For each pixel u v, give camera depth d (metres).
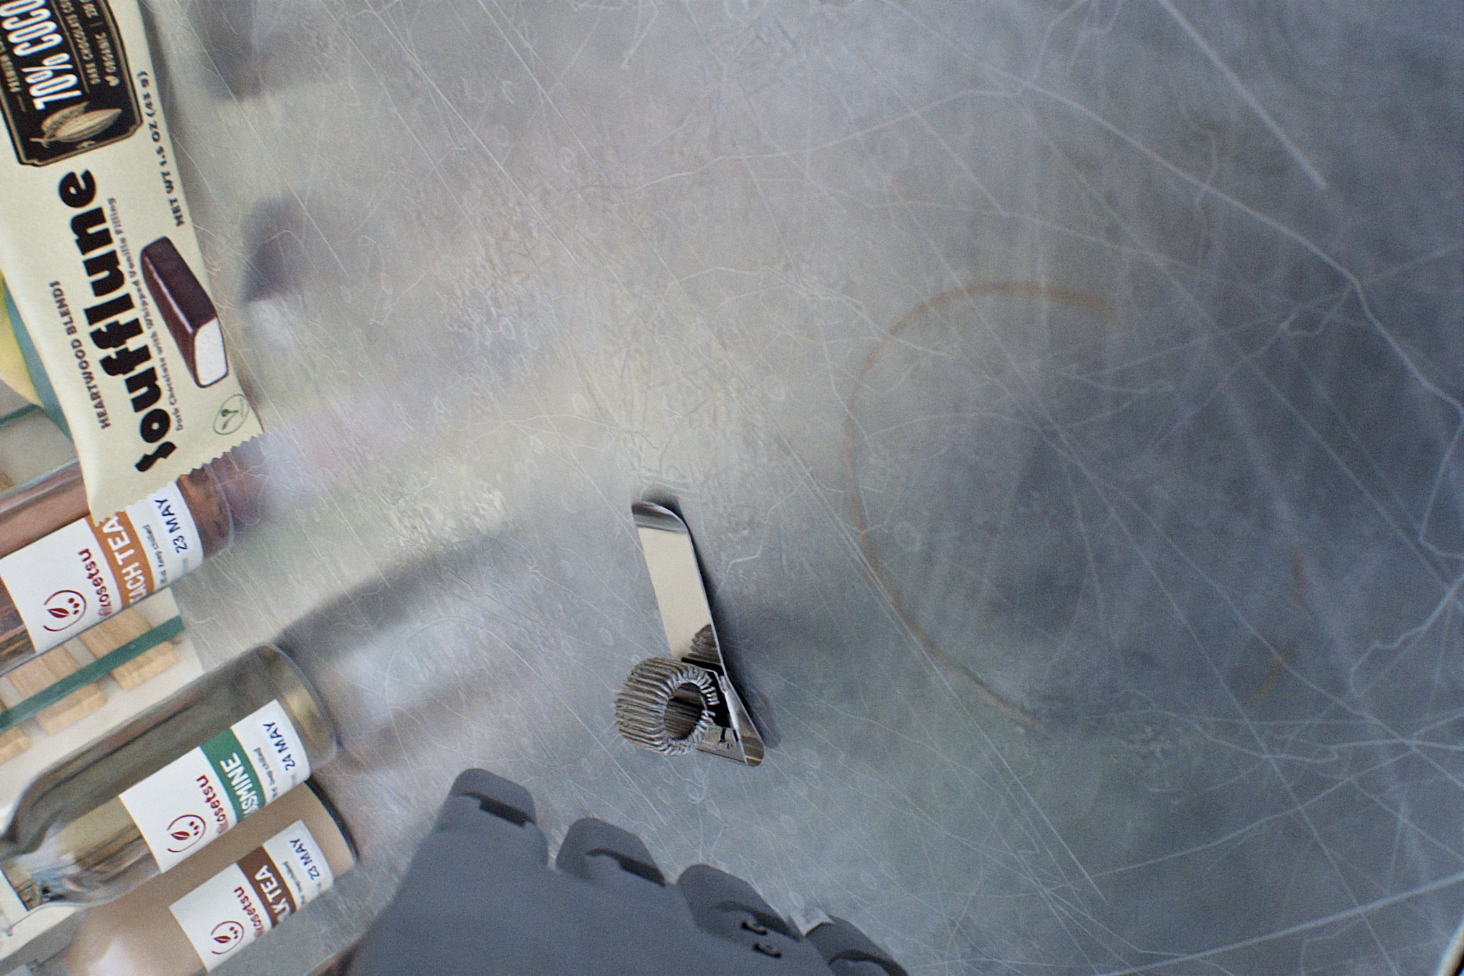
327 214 0.280
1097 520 0.164
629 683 0.239
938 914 0.234
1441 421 0.124
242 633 0.508
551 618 0.292
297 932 0.971
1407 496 0.130
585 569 0.269
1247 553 0.149
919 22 0.148
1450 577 0.130
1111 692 0.176
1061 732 0.187
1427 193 0.114
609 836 0.178
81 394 0.315
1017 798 0.202
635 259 0.208
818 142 0.168
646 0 0.178
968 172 0.153
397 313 0.277
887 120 0.158
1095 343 0.152
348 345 0.303
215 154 0.311
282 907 0.514
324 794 0.535
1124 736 0.178
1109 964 0.204
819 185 0.172
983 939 0.227
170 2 0.292
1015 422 0.167
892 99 0.156
